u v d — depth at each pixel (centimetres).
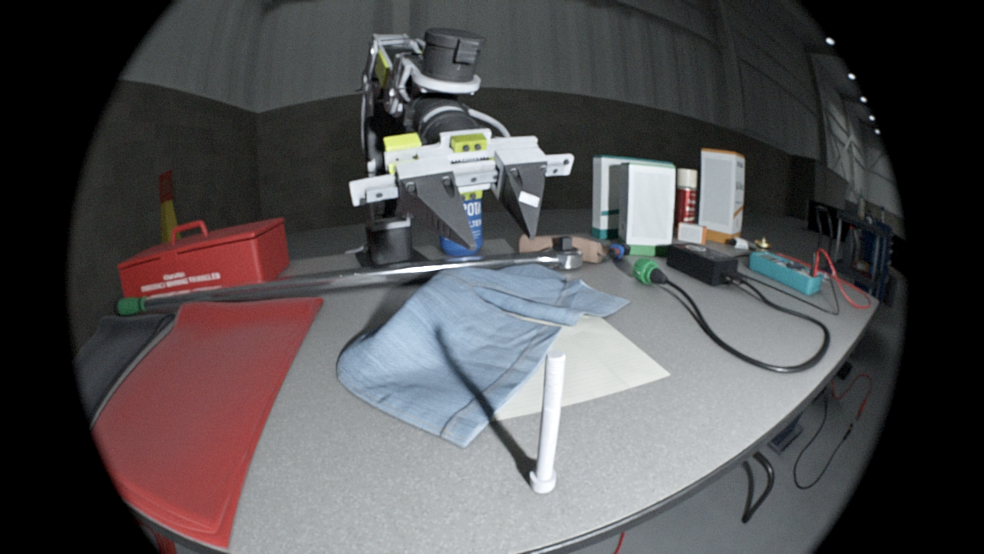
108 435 12.3
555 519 16.6
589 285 53.9
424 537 15.6
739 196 79.7
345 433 23.9
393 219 69.2
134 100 135.8
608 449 21.8
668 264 62.3
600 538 15.7
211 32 254.2
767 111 777.6
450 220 24.5
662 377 29.3
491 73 594.3
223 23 281.2
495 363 33.2
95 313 119.1
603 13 586.0
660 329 38.5
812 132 880.9
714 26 639.0
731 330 36.3
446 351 34.9
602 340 37.0
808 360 26.5
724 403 24.1
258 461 19.4
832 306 38.3
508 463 21.4
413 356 33.4
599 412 25.8
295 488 17.8
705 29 638.0
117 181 145.9
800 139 867.6
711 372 28.8
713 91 708.5
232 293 49.0
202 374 27.7
